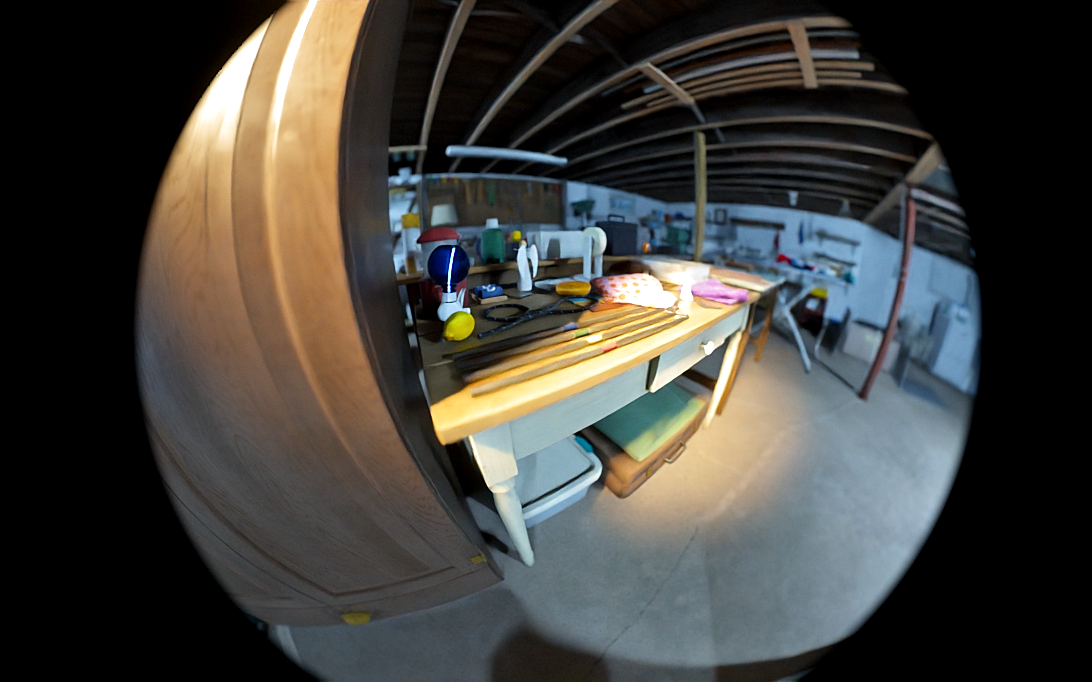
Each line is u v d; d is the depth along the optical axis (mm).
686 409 996
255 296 100
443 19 413
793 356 1780
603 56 772
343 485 180
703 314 545
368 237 235
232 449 87
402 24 220
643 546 614
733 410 1237
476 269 784
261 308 106
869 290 1867
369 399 183
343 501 180
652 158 2282
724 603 340
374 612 236
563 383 294
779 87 574
